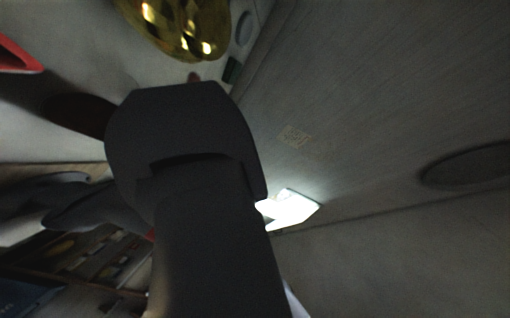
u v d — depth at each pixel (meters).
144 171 0.060
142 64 0.214
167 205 0.054
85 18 0.139
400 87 0.463
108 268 1.308
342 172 0.785
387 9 0.356
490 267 0.541
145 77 0.233
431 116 0.505
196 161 0.069
